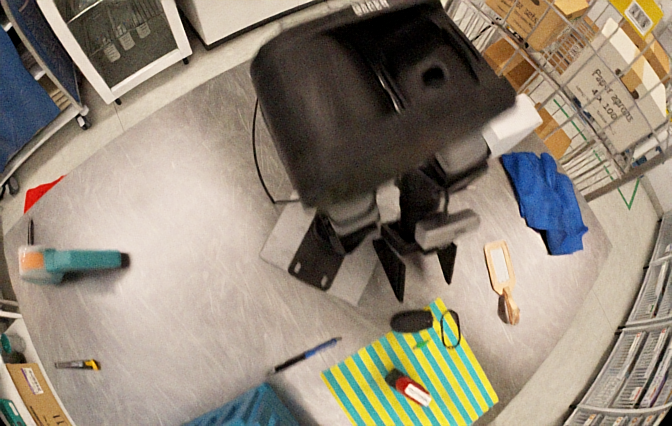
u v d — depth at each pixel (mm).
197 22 1607
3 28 613
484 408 435
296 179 139
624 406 924
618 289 1519
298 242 506
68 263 375
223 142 572
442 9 149
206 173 547
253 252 507
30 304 405
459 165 297
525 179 583
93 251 419
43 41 1015
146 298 457
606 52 532
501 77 126
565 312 512
